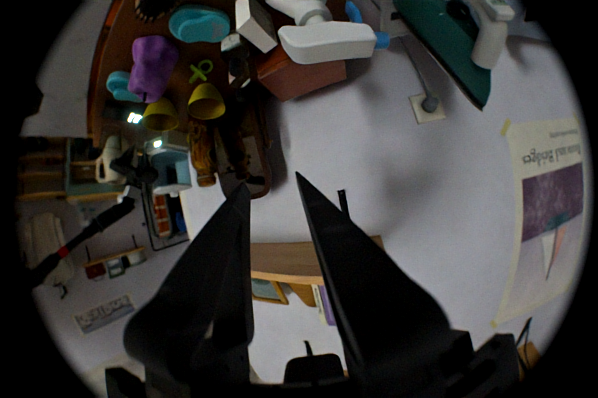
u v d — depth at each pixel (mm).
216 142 467
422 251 334
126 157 287
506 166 217
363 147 379
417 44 275
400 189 350
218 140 461
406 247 352
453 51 119
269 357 648
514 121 187
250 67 303
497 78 188
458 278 288
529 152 173
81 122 186
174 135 453
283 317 550
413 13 132
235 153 437
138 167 357
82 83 110
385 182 364
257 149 401
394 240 364
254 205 543
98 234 949
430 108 275
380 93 343
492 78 197
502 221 230
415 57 287
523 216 193
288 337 556
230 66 196
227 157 456
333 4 172
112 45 96
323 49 93
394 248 365
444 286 305
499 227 234
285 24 207
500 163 226
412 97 302
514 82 160
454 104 266
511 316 176
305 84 320
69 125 156
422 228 332
